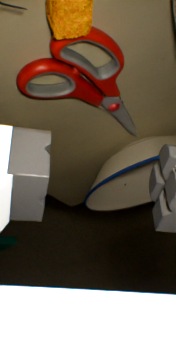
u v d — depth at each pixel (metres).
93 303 0.069
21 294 0.068
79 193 0.619
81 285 1.500
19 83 0.307
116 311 0.068
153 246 1.467
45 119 0.385
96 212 1.552
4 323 0.063
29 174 0.095
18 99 0.342
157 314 0.069
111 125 0.439
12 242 0.647
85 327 0.065
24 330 0.063
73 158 0.490
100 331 0.065
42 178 0.096
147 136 0.496
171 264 1.436
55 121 0.394
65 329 0.065
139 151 0.457
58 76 0.329
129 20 0.294
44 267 1.554
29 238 1.598
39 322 0.065
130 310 0.069
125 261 1.480
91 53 0.315
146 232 1.485
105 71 0.330
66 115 0.390
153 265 1.451
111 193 0.565
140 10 0.288
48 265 1.551
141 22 0.300
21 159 0.097
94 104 0.364
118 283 1.467
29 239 1.597
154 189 0.118
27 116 0.371
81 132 0.433
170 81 0.391
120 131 0.460
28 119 0.376
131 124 0.433
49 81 0.332
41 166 0.097
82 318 0.066
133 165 0.438
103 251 1.509
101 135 0.454
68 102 0.370
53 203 1.607
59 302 0.068
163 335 0.067
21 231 1.614
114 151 0.508
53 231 1.579
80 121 0.410
